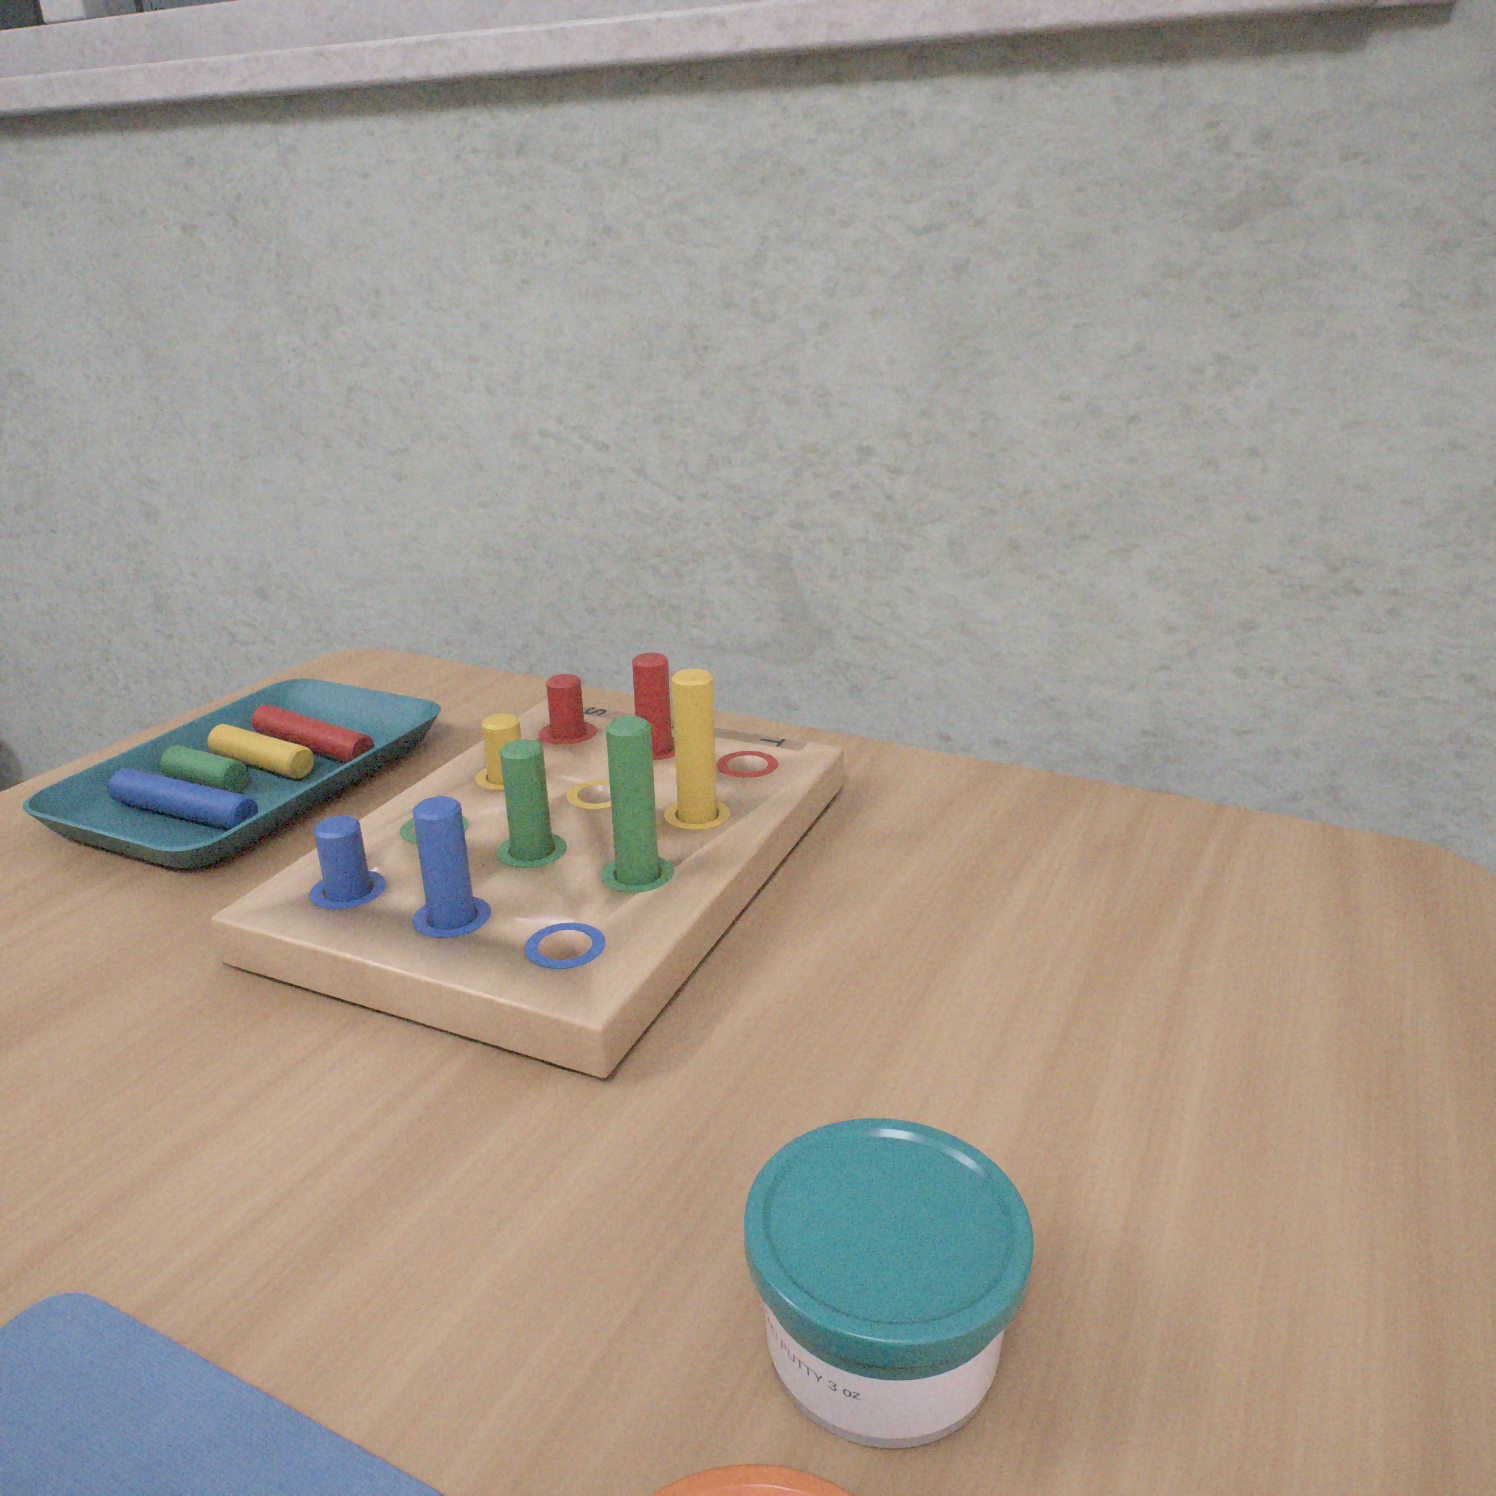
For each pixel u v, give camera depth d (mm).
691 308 714
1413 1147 398
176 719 755
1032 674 703
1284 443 594
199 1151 406
